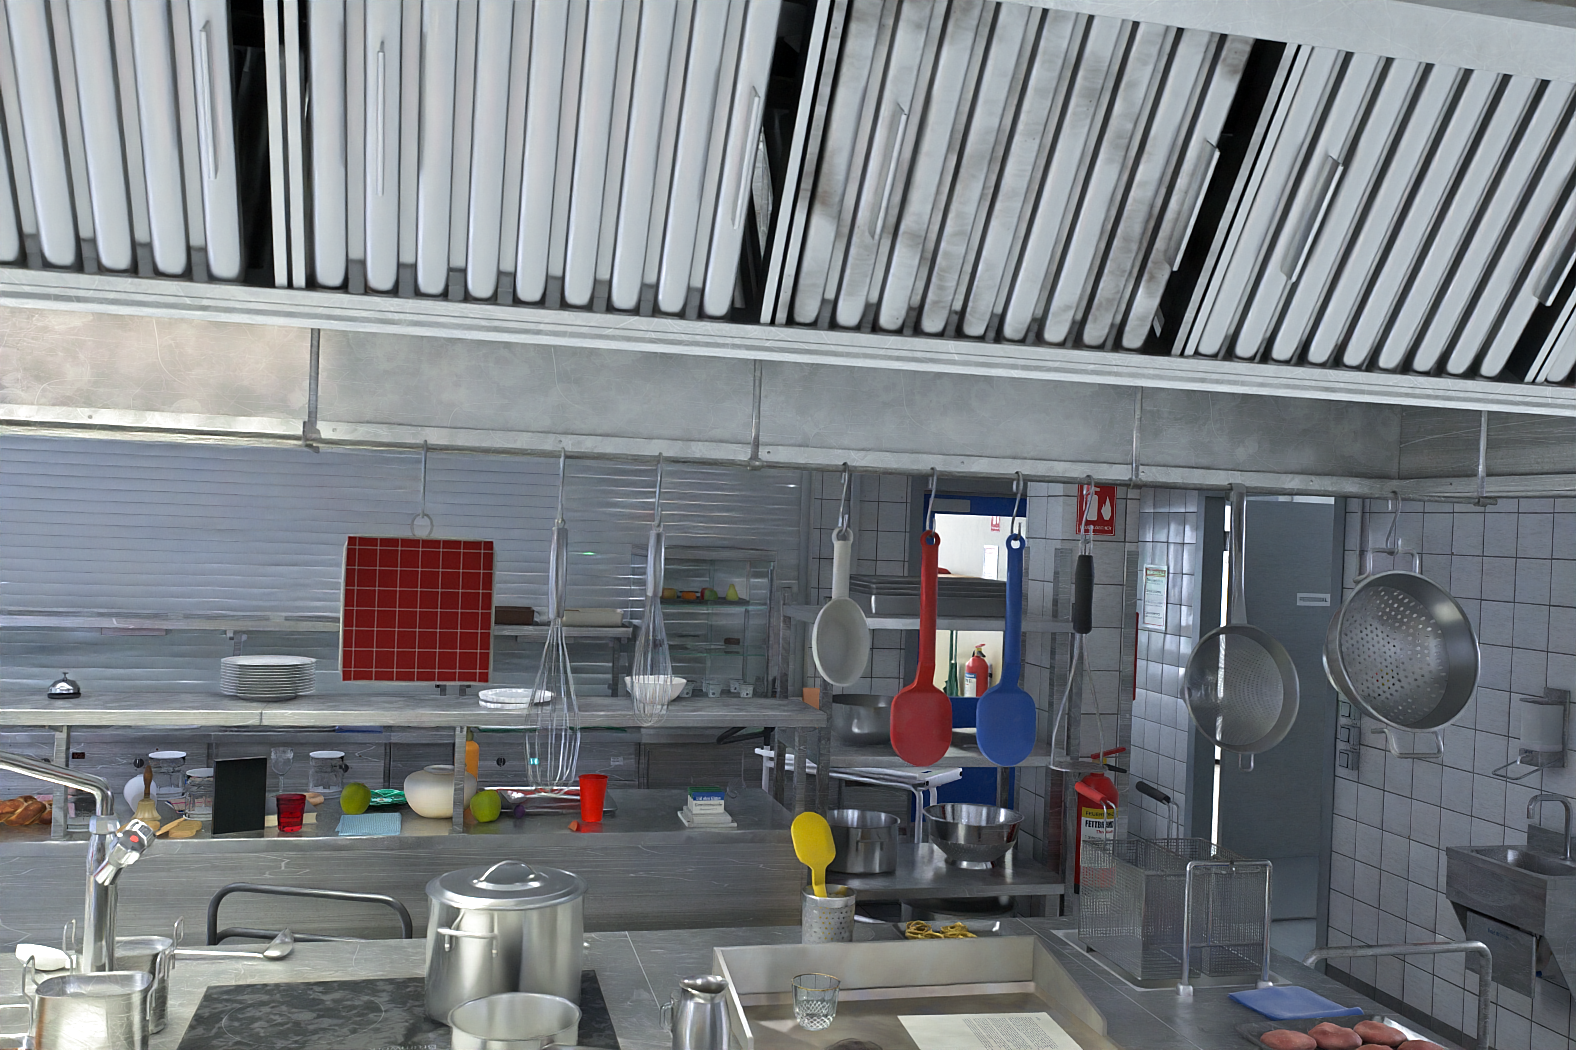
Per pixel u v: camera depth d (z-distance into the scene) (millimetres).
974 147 1412
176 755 4287
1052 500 4809
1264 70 1441
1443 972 4871
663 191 1415
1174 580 6756
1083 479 2126
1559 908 4044
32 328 2748
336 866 3879
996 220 1468
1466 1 1378
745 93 1336
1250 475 3385
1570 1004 4329
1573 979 4061
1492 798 4677
